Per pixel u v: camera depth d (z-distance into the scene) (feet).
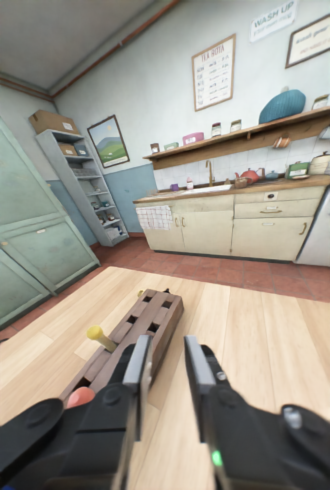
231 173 4.803
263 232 3.827
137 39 3.774
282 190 3.110
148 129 4.968
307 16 2.751
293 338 0.520
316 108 3.110
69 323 0.735
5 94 4.544
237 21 3.064
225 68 3.499
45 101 5.440
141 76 4.192
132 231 8.653
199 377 0.175
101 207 7.809
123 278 1.030
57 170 5.843
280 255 4.045
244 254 4.482
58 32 3.615
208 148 4.598
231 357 0.496
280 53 3.103
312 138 3.651
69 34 3.700
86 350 0.595
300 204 3.138
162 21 3.440
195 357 0.212
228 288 0.789
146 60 3.950
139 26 3.624
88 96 5.050
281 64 3.181
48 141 5.118
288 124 3.621
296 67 3.133
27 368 0.565
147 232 5.559
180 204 4.268
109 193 7.276
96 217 6.776
